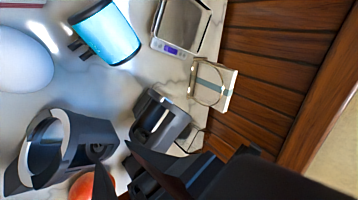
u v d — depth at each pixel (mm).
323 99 302
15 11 192
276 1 344
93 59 261
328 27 290
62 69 239
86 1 227
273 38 363
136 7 273
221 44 481
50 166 191
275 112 395
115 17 189
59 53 230
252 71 420
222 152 575
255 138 455
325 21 292
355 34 257
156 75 356
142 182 307
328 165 337
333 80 286
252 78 426
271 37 366
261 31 381
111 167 372
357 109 287
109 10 183
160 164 109
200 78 424
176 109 260
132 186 304
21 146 231
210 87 400
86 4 228
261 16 374
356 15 253
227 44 464
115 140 274
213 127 586
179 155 547
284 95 370
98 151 285
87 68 260
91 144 293
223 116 536
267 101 405
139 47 227
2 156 237
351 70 268
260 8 372
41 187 186
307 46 318
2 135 227
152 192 302
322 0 290
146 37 306
